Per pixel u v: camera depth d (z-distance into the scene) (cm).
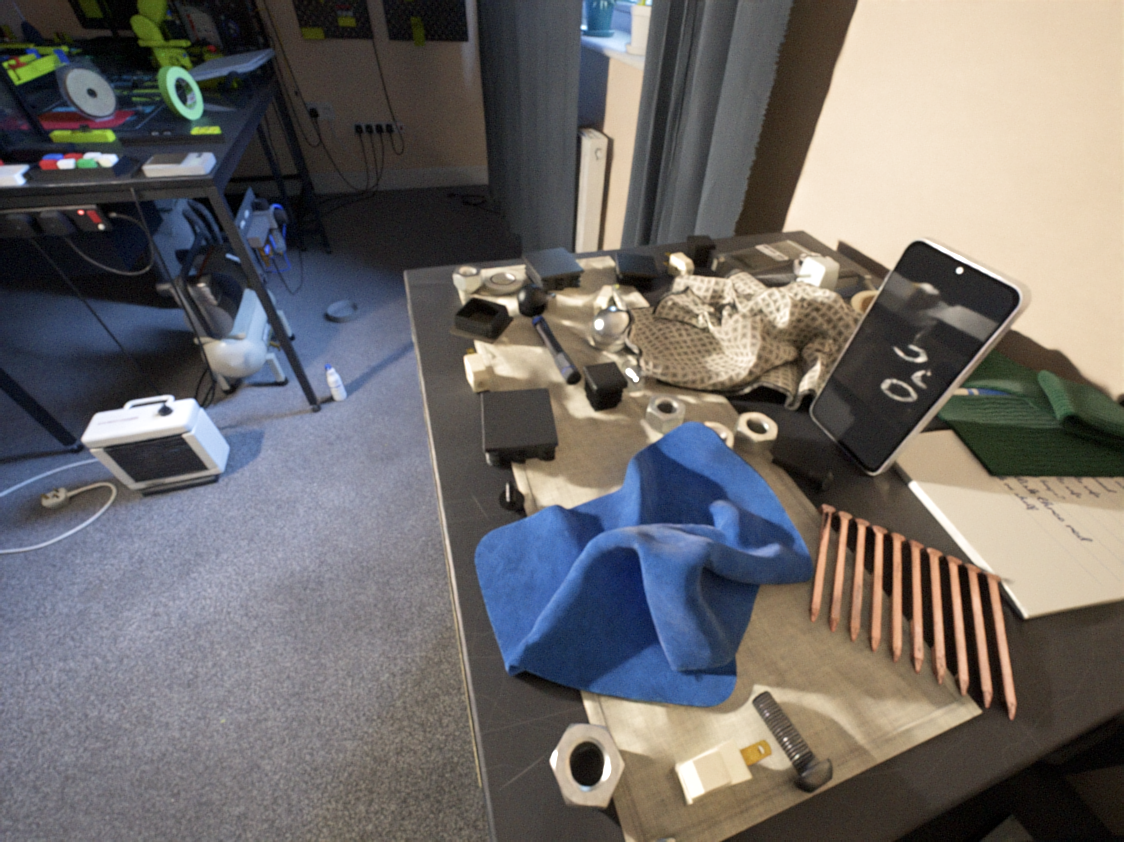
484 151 306.7
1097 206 45.5
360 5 240.2
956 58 54.3
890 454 34.1
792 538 31.0
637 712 23.9
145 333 182.2
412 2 245.6
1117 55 42.5
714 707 24.2
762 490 33.0
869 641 26.8
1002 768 23.1
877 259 68.3
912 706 24.7
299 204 248.6
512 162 219.7
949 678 25.8
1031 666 26.6
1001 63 50.5
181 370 167.9
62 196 98.4
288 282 214.8
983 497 34.4
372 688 99.0
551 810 21.1
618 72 131.7
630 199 110.1
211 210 247.8
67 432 135.9
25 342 174.7
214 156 113.8
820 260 54.7
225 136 125.6
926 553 30.9
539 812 21.0
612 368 38.8
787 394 40.4
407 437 150.4
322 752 90.7
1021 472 36.0
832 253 65.4
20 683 96.4
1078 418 38.3
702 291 49.7
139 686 97.1
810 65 72.8
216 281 136.9
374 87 265.9
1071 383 42.9
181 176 103.4
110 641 102.9
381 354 180.3
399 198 293.8
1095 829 51.9
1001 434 38.8
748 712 24.1
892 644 26.5
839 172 71.5
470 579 28.7
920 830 51.1
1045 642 27.7
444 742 92.9
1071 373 49.8
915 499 34.9
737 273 55.0
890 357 32.6
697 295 47.1
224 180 111.4
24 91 134.1
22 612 106.3
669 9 79.1
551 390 41.4
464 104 285.2
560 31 137.4
